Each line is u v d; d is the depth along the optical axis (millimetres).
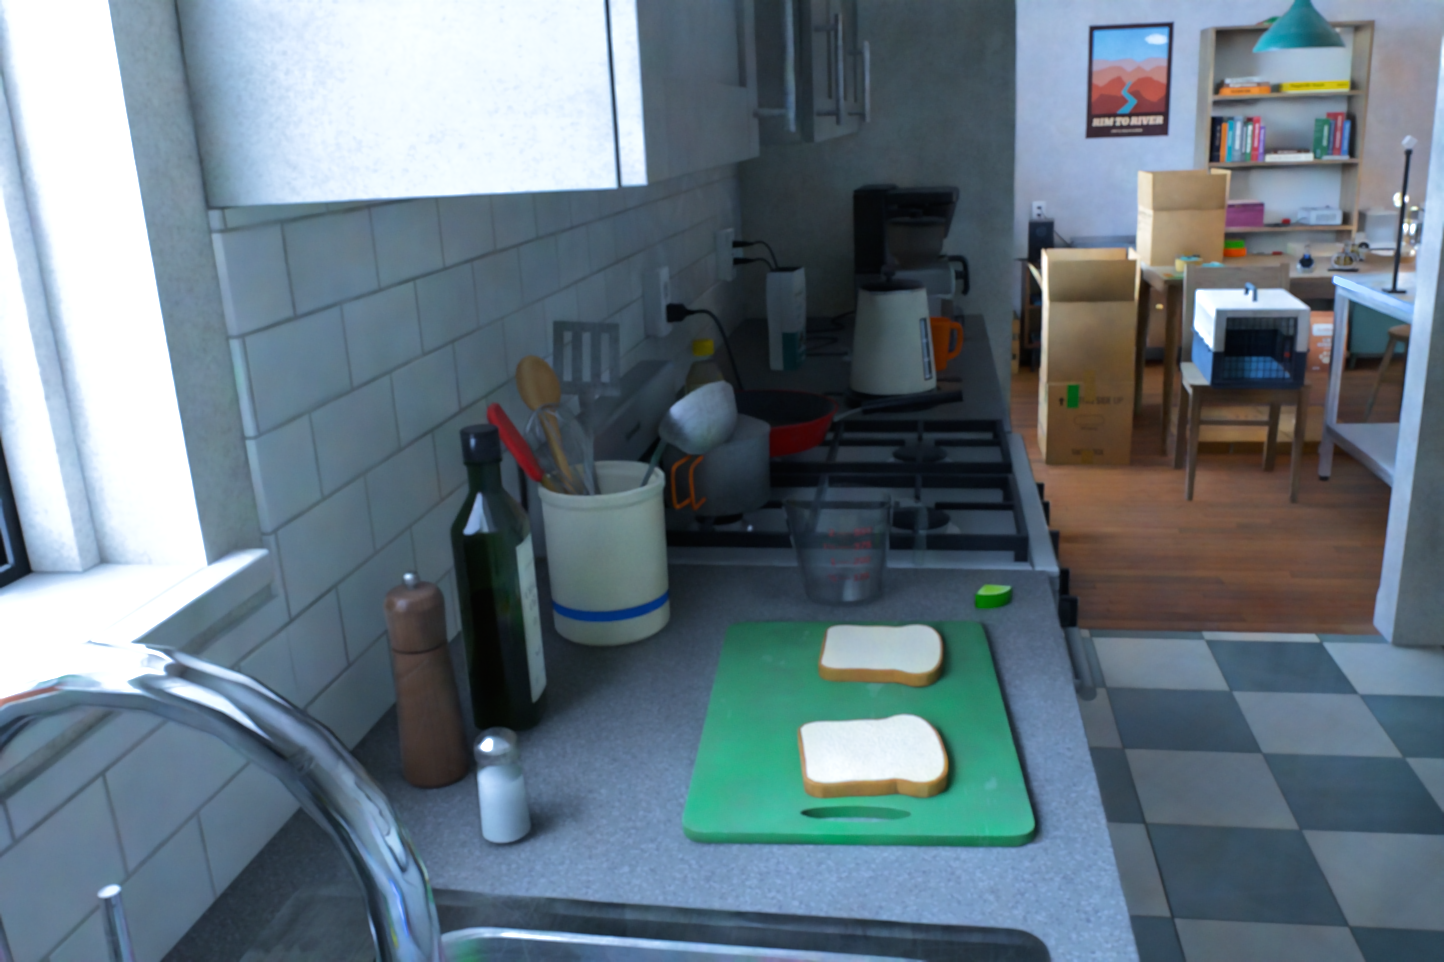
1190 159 6458
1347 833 2343
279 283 905
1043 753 966
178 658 417
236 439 865
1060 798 901
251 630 870
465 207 1268
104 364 796
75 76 738
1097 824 866
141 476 817
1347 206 6230
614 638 1200
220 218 828
